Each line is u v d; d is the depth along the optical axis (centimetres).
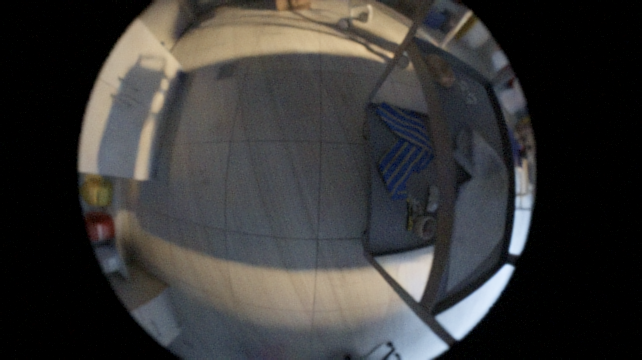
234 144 69.1
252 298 58.0
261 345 51.5
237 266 60.7
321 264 61.2
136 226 61.8
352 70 75.1
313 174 66.9
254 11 88.5
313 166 67.3
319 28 81.7
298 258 61.7
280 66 75.5
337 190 65.9
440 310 13.3
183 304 54.6
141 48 30.3
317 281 59.9
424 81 20.7
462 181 19.4
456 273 16.3
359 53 77.5
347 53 77.3
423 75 20.5
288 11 86.6
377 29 83.0
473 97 22.4
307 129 69.7
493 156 16.1
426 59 21.1
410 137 52.5
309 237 63.1
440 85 22.3
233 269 60.4
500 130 20.8
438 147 19.7
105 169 27.5
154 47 38.4
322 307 57.4
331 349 51.1
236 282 59.3
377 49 78.6
